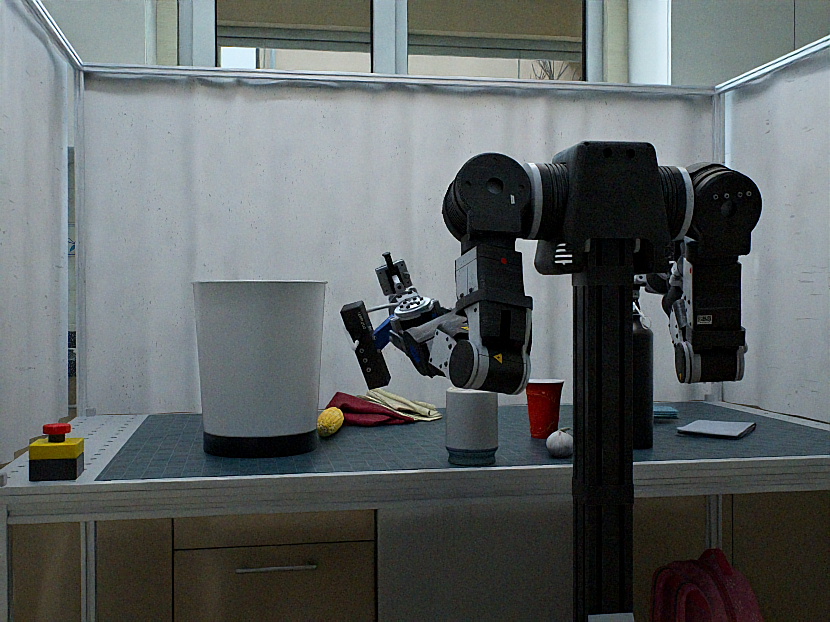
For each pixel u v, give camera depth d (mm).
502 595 2538
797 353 2169
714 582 2056
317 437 1846
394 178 2343
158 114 2247
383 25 3066
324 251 2327
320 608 2465
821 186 2080
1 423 1563
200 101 2259
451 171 2378
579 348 1241
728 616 2000
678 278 1385
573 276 1259
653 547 2624
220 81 2278
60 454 1420
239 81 2278
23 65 1760
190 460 1587
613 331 1214
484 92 2385
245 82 2284
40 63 1888
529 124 2410
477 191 1167
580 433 1239
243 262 2288
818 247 2091
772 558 2687
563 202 1182
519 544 2544
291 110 2299
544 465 1535
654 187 1189
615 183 1181
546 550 2557
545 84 2381
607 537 1217
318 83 2313
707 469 1565
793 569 2698
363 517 2482
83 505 1402
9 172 1665
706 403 2415
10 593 1405
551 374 2422
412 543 2493
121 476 1446
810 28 2957
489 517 2529
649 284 1538
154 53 2852
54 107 2083
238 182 2280
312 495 1461
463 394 1526
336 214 2328
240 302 1586
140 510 1422
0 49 1564
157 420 2113
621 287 1225
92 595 2182
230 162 2281
